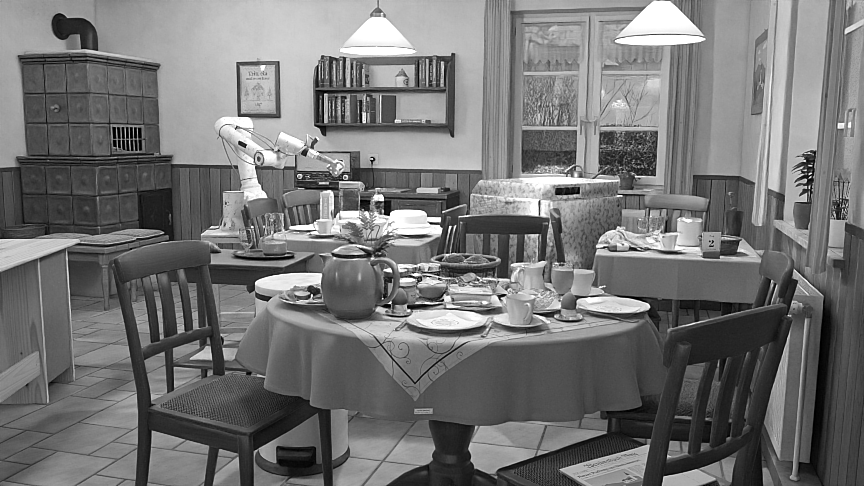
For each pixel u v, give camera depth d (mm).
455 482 2337
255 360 2270
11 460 2959
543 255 3429
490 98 5768
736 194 5492
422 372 1900
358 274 2057
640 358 2091
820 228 2404
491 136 5813
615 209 4807
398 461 2993
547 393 1902
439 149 6023
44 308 3578
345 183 3861
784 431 2710
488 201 4757
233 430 2095
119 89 6112
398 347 1907
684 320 5330
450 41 5886
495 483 2368
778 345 1654
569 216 4508
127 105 6200
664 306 5599
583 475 1763
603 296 2440
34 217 5960
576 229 4554
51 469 2885
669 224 5641
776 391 2851
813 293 2662
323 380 1977
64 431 3254
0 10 5686
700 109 5484
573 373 1916
